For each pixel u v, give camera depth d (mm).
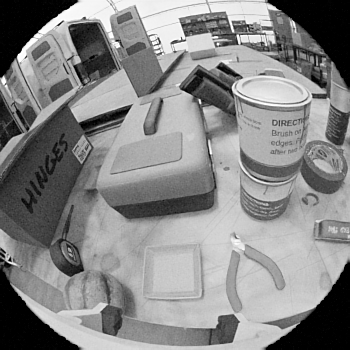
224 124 462
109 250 297
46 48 1982
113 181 258
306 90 131
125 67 485
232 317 76
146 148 281
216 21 4794
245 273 206
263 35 4755
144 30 3469
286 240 214
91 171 462
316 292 134
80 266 272
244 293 185
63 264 237
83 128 749
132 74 524
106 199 284
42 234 323
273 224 241
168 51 6407
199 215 299
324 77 2020
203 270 230
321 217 208
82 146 545
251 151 180
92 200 408
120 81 1052
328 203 216
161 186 253
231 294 182
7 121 2497
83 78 2805
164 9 4826
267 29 4459
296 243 203
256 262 211
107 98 793
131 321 836
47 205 363
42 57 2073
